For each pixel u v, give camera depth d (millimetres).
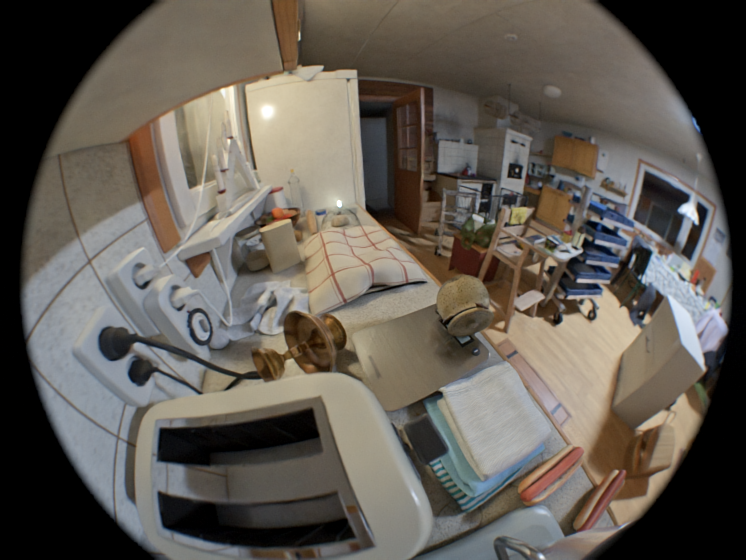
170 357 212
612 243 875
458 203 2955
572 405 773
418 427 118
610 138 1404
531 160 3467
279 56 117
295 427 126
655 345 429
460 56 1174
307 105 802
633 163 1165
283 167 966
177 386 203
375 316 430
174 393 190
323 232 688
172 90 80
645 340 584
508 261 1247
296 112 807
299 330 344
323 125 901
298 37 130
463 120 2753
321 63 1402
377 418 109
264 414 105
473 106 2608
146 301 153
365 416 109
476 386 267
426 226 3206
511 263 1224
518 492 126
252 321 390
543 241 1029
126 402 86
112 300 113
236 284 551
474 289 302
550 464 128
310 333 338
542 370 1056
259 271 606
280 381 128
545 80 1045
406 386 274
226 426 96
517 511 95
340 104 853
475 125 2856
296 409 110
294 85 705
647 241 1075
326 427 102
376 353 327
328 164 1045
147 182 174
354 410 112
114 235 120
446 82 2038
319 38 885
